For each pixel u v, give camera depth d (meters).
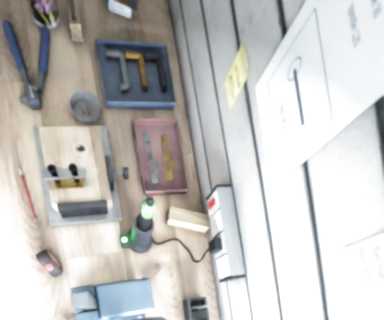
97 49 0.586
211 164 0.588
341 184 0.280
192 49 0.570
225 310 0.662
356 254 0.277
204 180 0.643
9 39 0.543
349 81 0.247
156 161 0.640
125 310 0.374
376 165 0.239
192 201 0.671
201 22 0.508
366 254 0.266
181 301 0.669
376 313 0.266
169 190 0.635
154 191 0.627
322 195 0.307
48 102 0.584
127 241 0.612
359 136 0.250
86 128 0.556
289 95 0.324
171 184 0.652
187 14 0.561
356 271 0.281
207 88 0.537
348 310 0.300
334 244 0.303
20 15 0.565
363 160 0.251
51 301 0.596
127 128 0.628
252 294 0.515
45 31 0.559
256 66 0.376
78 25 0.560
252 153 0.429
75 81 0.597
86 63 0.601
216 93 0.510
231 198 0.511
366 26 0.222
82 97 0.594
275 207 0.398
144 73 0.612
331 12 0.250
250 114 0.419
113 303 0.370
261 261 0.463
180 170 0.657
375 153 0.238
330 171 0.290
